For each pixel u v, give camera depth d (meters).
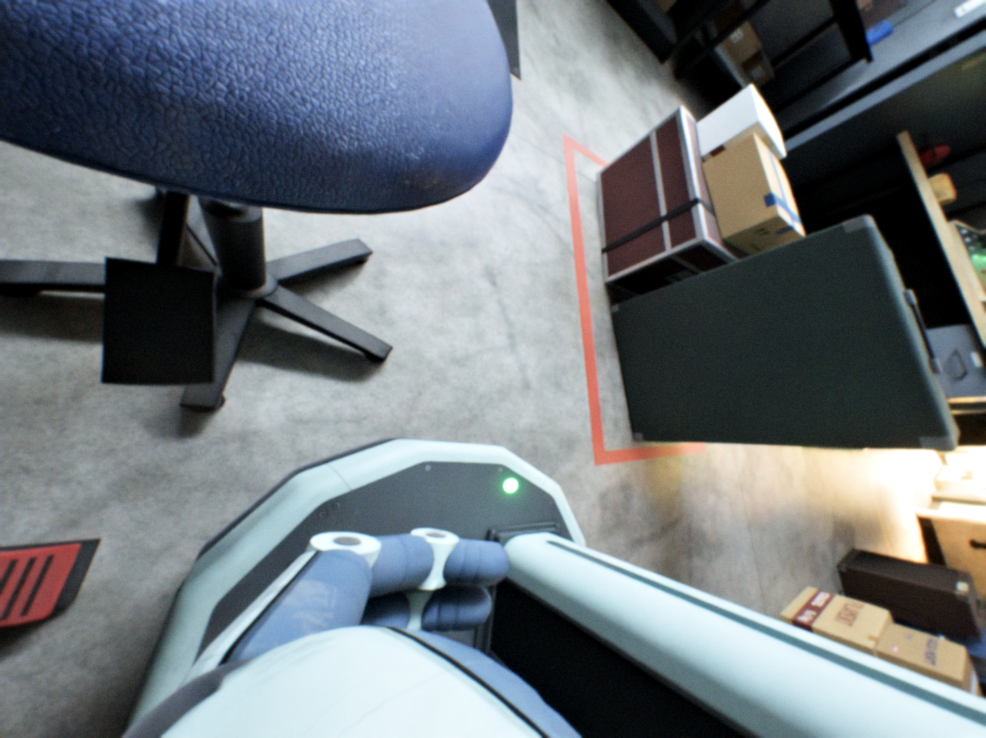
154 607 0.418
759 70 2.300
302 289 0.600
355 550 0.058
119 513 0.419
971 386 1.332
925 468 5.063
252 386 0.526
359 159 0.137
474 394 0.758
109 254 0.466
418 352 0.702
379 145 0.140
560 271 1.039
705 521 1.194
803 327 0.722
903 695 0.180
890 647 1.173
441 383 0.717
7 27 0.083
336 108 0.126
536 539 0.431
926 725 0.162
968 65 1.274
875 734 0.164
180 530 0.446
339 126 0.128
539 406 0.863
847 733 0.169
